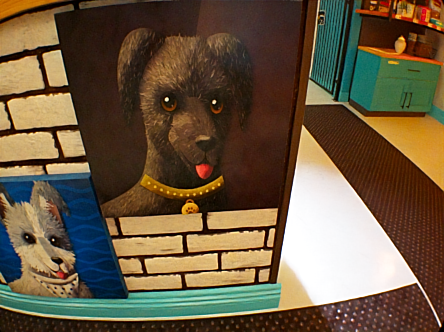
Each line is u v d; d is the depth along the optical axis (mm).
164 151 544
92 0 419
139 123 510
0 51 431
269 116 525
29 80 470
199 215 668
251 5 424
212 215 672
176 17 425
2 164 556
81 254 675
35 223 613
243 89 494
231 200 622
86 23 414
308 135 2043
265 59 470
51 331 776
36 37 433
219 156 560
